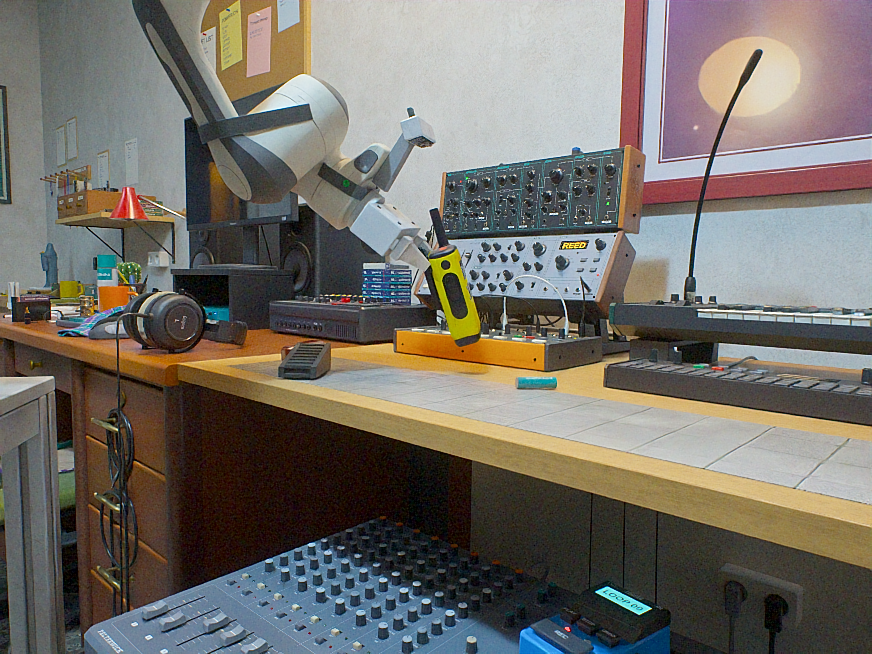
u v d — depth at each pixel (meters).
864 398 0.585
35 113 3.853
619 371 0.759
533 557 1.478
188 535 0.981
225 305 1.752
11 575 0.654
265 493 1.087
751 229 1.110
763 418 0.612
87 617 1.306
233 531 1.046
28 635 0.668
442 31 1.583
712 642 1.198
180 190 2.637
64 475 1.426
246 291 1.502
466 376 0.849
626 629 0.562
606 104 1.287
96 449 1.234
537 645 0.550
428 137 0.813
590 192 1.076
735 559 1.160
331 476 1.192
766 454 0.481
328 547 0.835
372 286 1.531
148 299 1.046
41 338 1.355
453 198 1.298
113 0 3.014
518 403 0.665
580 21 1.317
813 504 0.377
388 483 1.306
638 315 0.889
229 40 2.273
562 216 1.115
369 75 1.781
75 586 1.522
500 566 0.792
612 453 0.482
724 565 1.161
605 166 1.044
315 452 1.160
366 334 1.217
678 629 1.243
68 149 3.564
